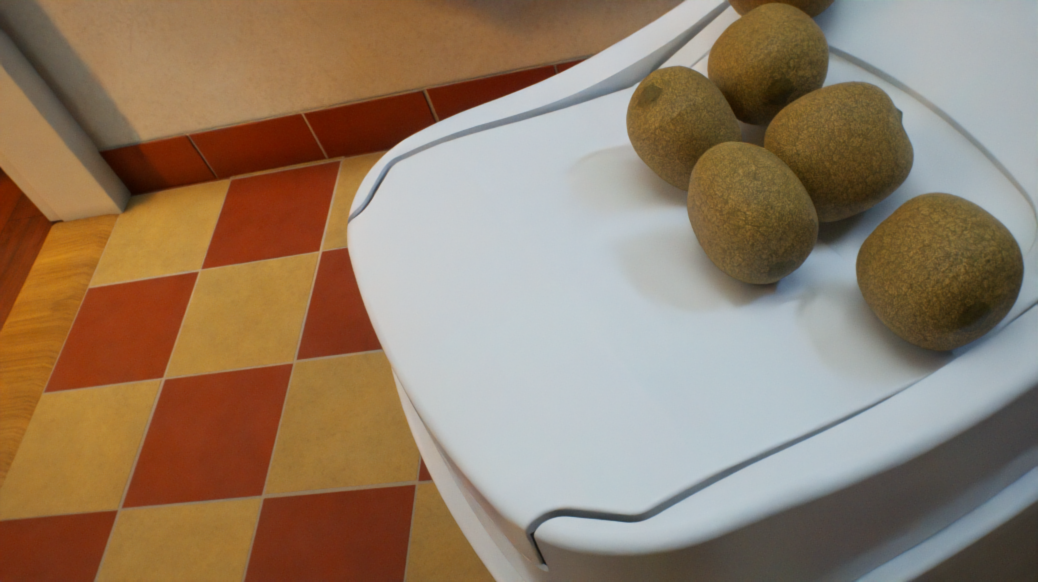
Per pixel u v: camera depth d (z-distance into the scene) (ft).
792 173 1.071
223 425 3.092
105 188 3.882
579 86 1.458
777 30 1.214
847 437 0.965
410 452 2.831
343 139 3.752
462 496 1.298
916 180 1.181
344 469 2.856
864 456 0.944
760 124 1.266
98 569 2.865
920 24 1.279
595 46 3.377
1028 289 1.044
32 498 3.111
